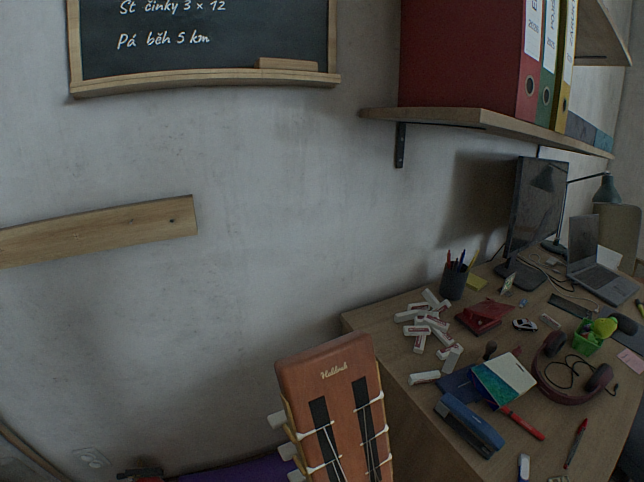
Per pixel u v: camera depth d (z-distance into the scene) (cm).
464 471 32.9
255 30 37.1
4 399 38.7
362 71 48.7
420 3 39.7
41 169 31.5
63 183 34.1
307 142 50.3
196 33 33.7
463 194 76.1
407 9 43.0
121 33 28.9
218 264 52.4
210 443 73.9
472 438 35.4
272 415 19.1
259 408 75.7
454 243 83.3
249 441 81.6
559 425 34.2
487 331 59.9
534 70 29.4
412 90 48.5
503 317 65.0
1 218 30.2
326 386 16.5
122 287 45.2
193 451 72.5
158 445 65.1
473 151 71.1
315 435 15.9
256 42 38.1
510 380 42.8
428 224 73.9
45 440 47.2
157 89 35.7
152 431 61.9
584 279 77.1
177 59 34.3
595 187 151.2
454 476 35.0
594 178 142.8
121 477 53.0
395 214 67.0
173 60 34.1
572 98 90.1
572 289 74.8
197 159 43.1
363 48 46.7
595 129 52.3
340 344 17.5
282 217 54.4
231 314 58.2
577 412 35.5
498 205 87.8
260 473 75.2
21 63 24.0
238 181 47.8
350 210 60.7
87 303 42.8
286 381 15.4
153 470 55.9
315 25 40.4
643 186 129.0
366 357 18.0
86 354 45.9
